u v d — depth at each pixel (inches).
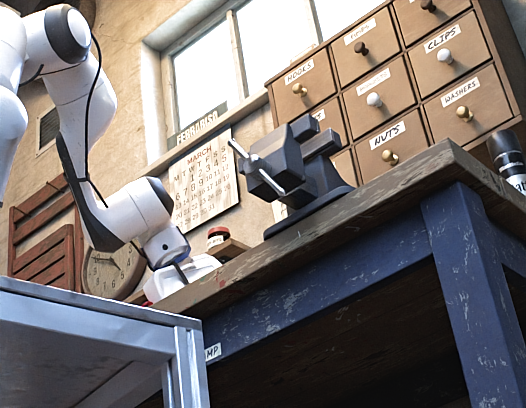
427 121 70.02
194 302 55.43
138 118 109.94
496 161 62.05
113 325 40.51
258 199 90.30
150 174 102.97
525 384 41.49
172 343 42.06
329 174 53.10
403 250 48.37
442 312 60.83
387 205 48.68
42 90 129.56
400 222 49.18
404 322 61.35
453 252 45.68
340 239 51.03
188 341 42.98
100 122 65.64
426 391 67.24
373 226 50.31
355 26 79.19
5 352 42.94
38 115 127.63
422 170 47.18
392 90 73.42
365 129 73.90
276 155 50.51
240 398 69.11
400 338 63.50
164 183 101.68
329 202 50.78
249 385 67.15
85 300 40.18
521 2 76.72
